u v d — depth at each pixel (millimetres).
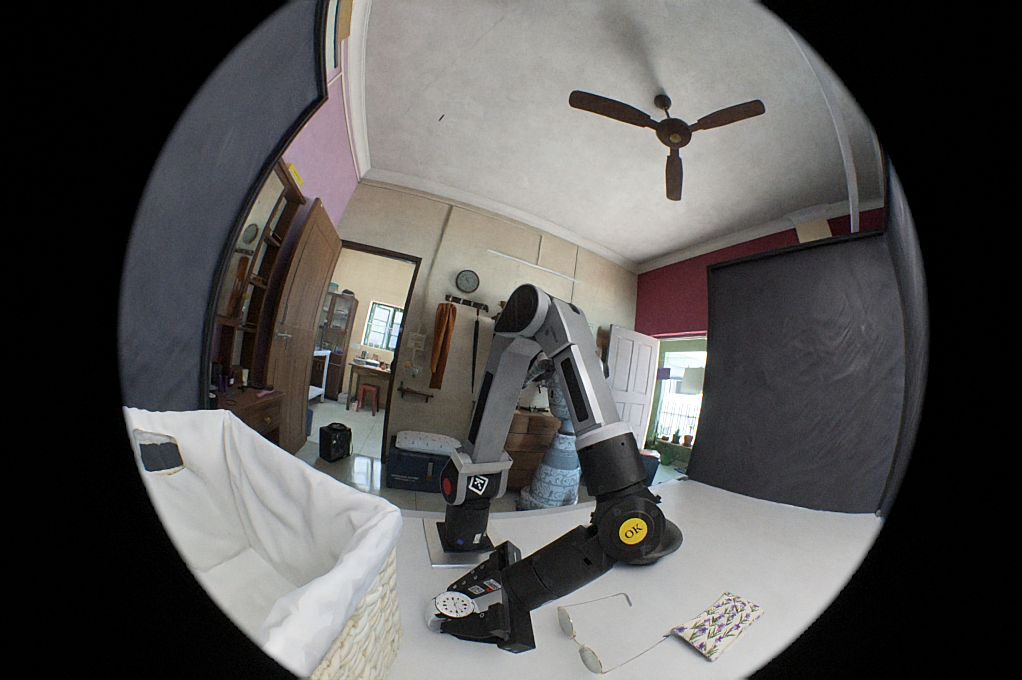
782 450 459
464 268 2495
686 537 373
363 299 4043
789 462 419
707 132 1058
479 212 2573
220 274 224
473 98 1261
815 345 427
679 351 3860
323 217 1393
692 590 198
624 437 203
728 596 136
